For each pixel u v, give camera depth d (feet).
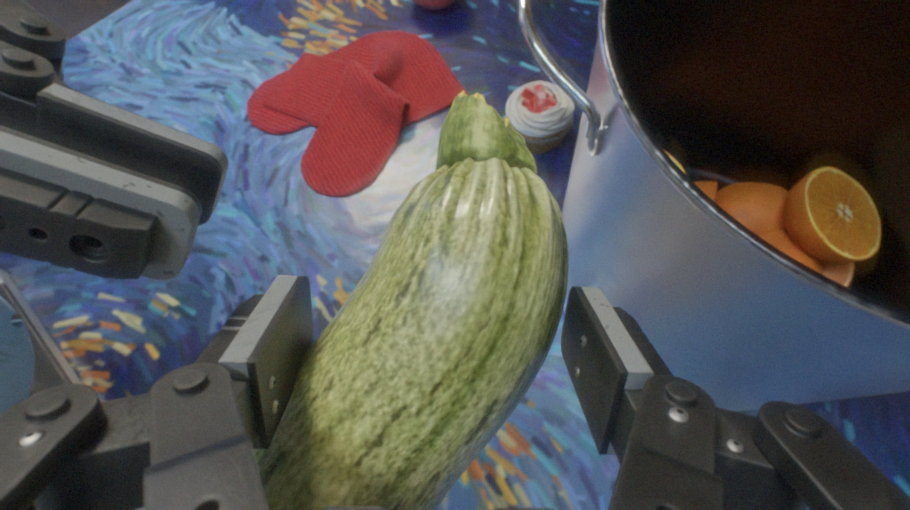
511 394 0.361
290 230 1.489
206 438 0.222
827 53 1.038
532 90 1.461
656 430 0.244
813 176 1.092
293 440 0.335
